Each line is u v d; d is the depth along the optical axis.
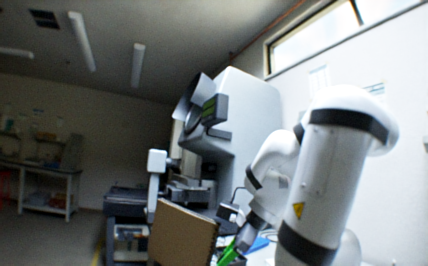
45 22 1.418
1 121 2.109
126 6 1.292
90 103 3.185
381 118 0.144
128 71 2.513
